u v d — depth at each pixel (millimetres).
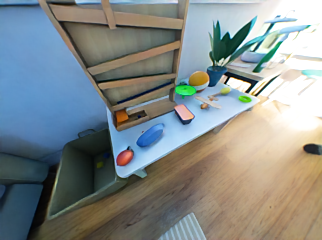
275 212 523
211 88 687
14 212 418
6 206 404
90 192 603
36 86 412
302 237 459
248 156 741
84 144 666
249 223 500
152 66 397
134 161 348
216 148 803
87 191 583
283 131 881
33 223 548
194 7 482
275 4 715
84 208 582
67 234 511
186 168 707
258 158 727
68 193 469
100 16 218
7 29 291
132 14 238
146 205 574
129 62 314
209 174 670
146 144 360
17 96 406
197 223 505
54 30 332
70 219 551
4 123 450
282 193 576
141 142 349
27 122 492
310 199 551
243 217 517
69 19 202
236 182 629
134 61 319
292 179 622
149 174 693
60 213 364
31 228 535
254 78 574
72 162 577
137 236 492
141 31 299
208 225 504
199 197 586
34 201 496
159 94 534
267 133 876
